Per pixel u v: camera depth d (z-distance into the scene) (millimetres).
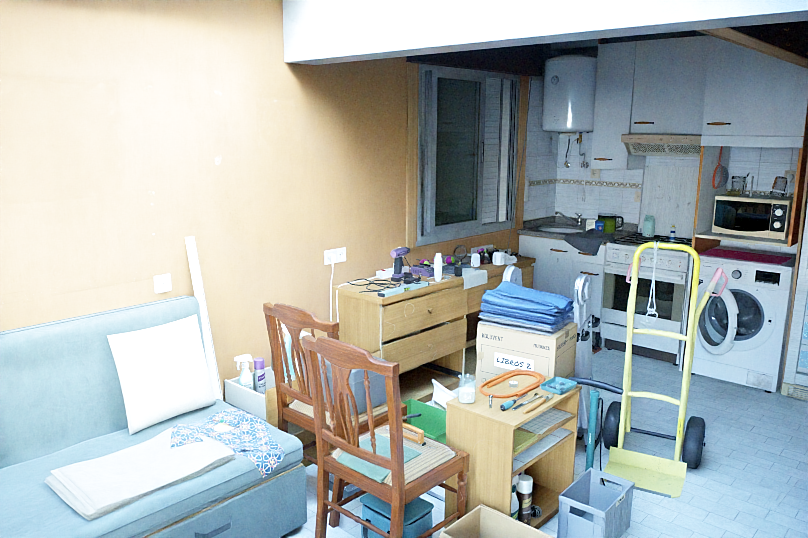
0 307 2616
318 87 3647
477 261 4448
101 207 2858
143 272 3047
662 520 2867
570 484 2961
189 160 3136
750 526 2819
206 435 2614
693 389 4330
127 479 2300
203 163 3193
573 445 2919
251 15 3266
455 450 2598
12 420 2495
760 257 4345
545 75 5174
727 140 4202
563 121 5082
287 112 3517
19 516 2146
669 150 4676
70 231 2776
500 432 2526
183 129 3089
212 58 3145
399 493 2284
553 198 5743
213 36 3131
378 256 4207
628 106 4854
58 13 2612
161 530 2279
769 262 4194
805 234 3985
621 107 4890
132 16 2833
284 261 3651
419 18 2811
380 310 3654
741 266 4242
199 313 3075
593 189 5517
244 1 3225
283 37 3426
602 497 2865
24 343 2518
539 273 5328
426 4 2774
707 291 3143
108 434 2724
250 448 2596
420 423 3602
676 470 3221
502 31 2550
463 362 4329
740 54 4071
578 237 5007
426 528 2578
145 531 2215
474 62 4490
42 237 2696
